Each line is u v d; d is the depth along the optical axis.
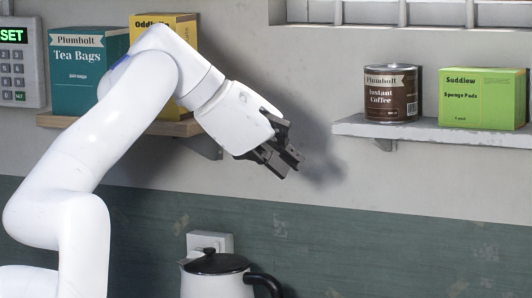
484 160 2.196
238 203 2.454
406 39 2.224
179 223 2.529
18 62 2.611
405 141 2.261
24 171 2.697
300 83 2.341
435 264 2.278
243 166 2.433
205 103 1.888
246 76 2.393
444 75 2.107
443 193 2.245
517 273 2.206
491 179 2.197
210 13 2.405
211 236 2.454
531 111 2.140
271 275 2.211
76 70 2.371
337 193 2.346
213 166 2.466
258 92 2.387
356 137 2.306
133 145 2.548
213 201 2.481
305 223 2.391
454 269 2.262
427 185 2.257
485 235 2.221
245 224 2.455
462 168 2.219
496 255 2.218
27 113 2.663
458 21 2.248
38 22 2.585
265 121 1.867
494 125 2.082
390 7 2.305
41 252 2.716
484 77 2.075
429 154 2.244
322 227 2.375
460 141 2.088
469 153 2.207
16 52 2.603
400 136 2.138
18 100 2.625
